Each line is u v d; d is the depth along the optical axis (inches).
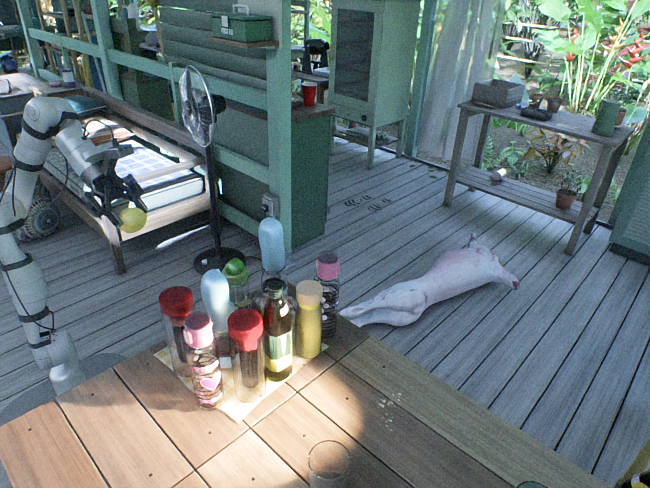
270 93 85.36
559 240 123.62
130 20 122.83
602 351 85.51
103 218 93.01
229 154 104.85
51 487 30.52
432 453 34.37
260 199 108.37
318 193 111.73
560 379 79.08
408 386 40.05
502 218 133.03
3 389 71.81
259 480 31.97
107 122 130.55
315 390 39.28
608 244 121.66
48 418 35.37
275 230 44.33
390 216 130.29
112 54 129.55
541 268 109.99
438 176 157.82
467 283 95.93
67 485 30.74
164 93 139.10
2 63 224.30
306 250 112.75
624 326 92.10
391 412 37.57
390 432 35.89
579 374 80.22
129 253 108.28
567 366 81.87
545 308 96.46
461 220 130.03
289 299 47.73
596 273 109.01
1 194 43.49
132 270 102.34
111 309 90.46
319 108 101.84
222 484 31.56
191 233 117.58
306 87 100.64
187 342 33.01
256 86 92.86
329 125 104.94
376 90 145.15
